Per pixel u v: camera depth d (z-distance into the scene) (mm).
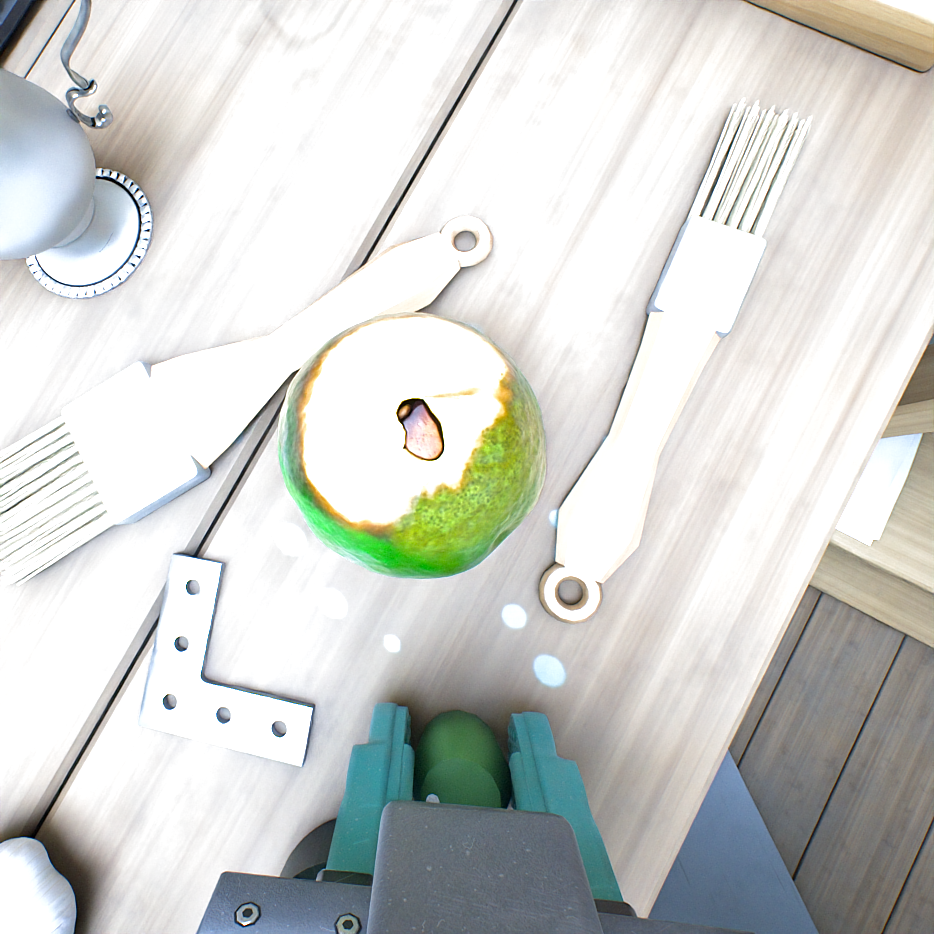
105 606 229
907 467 581
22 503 227
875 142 215
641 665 199
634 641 200
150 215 253
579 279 223
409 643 211
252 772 211
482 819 101
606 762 195
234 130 256
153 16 272
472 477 148
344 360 159
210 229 250
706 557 201
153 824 213
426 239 220
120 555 232
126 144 263
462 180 237
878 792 904
